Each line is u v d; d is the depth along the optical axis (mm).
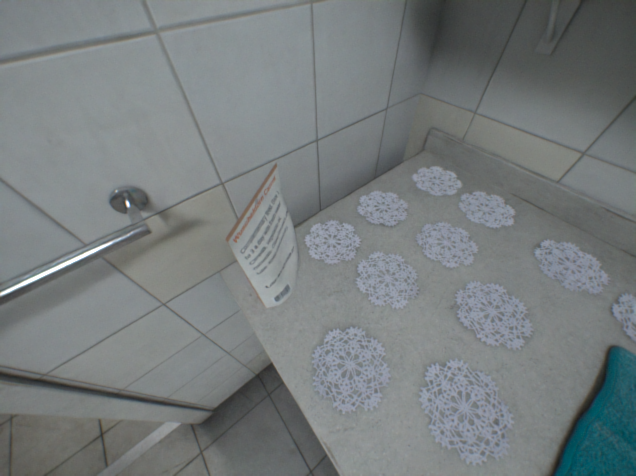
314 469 908
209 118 333
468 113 535
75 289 360
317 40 361
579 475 258
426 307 384
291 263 379
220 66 305
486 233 471
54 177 270
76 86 240
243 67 321
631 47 333
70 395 464
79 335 412
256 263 299
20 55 209
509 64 441
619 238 429
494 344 344
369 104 510
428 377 323
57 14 208
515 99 459
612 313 368
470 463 272
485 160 541
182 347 619
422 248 455
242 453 943
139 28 243
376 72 469
